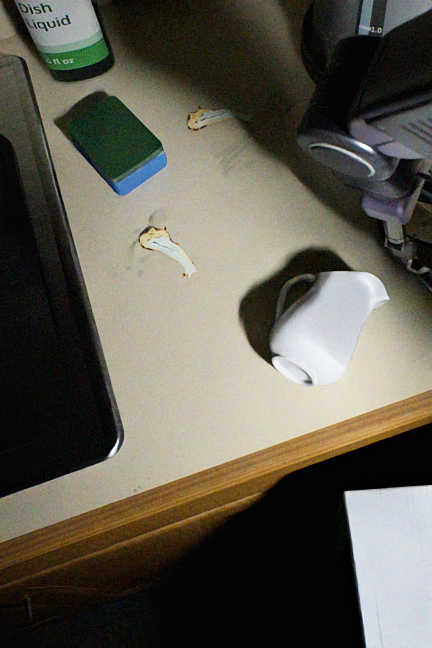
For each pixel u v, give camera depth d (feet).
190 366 1.922
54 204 2.205
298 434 1.803
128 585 3.795
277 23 2.439
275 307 1.967
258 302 1.981
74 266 2.095
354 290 1.754
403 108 0.881
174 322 1.987
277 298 1.978
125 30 2.519
